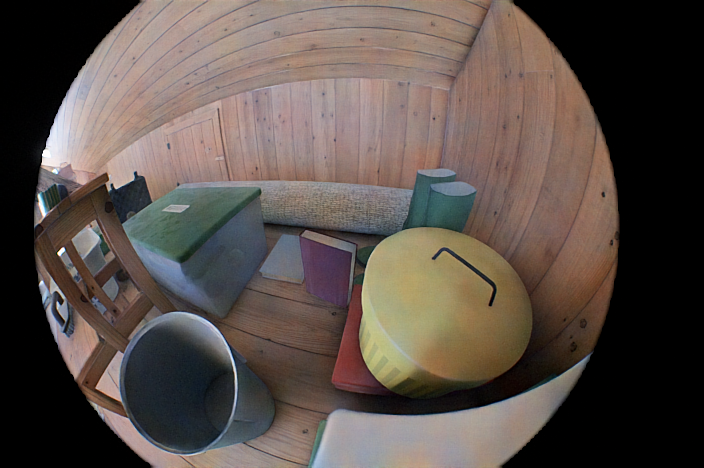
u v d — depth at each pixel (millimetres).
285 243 761
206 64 504
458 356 134
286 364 384
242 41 420
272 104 798
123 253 225
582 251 86
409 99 657
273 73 644
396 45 421
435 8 205
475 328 156
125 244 230
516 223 279
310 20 352
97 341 116
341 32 404
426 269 249
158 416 103
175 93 640
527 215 241
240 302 542
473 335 150
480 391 232
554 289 140
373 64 553
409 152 795
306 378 354
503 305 170
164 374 191
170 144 1022
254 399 191
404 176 866
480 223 443
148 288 286
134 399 87
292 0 260
